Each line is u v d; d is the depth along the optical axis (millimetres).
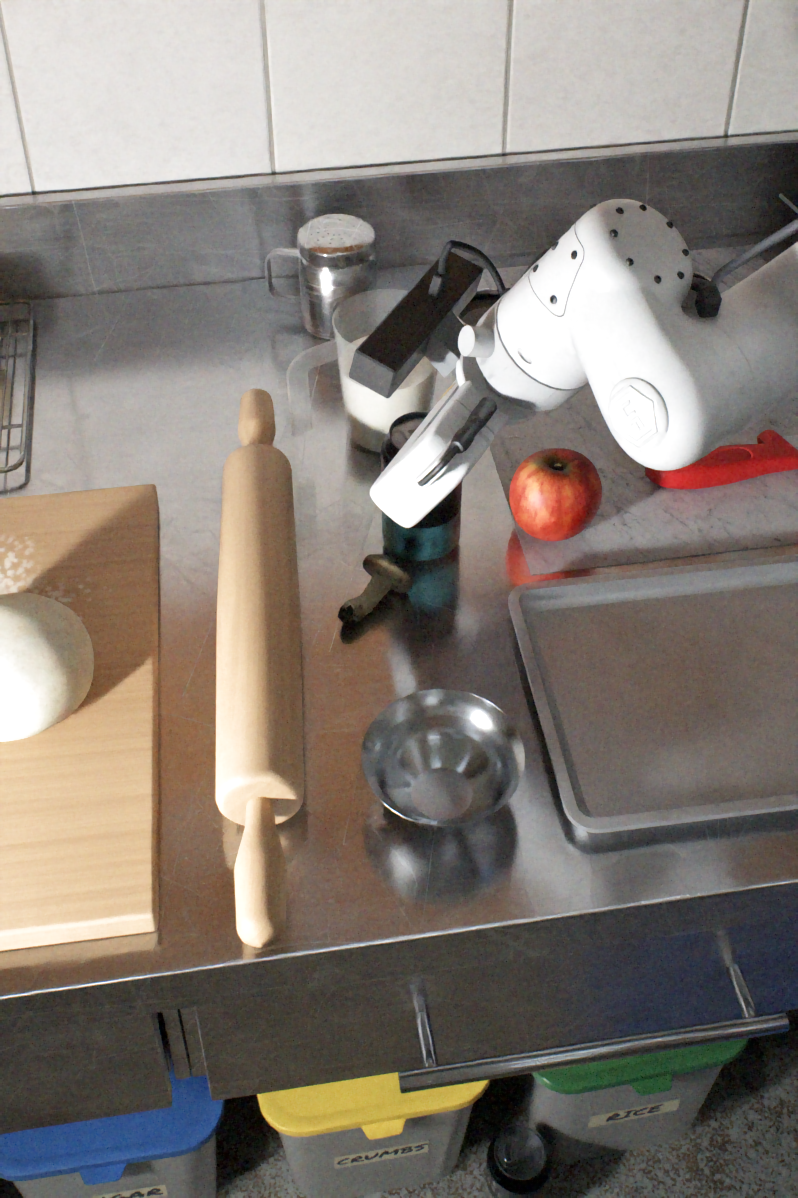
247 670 850
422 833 819
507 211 1294
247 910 738
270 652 862
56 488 1065
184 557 1004
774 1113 1341
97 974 751
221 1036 825
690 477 1039
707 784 842
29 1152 1129
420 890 789
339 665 922
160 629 949
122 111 1200
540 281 789
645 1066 1178
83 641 871
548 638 936
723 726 876
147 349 1209
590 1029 889
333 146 1252
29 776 833
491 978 832
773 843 811
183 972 752
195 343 1215
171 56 1176
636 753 860
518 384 825
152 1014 802
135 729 860
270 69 1198
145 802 817
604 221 758
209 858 807
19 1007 748
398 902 783
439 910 779
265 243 1276
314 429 1119
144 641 917
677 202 1317
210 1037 824
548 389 822
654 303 744
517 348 811
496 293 1200
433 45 1206
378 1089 1167
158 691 906
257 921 732
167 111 1206
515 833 818
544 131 1275
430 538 976
